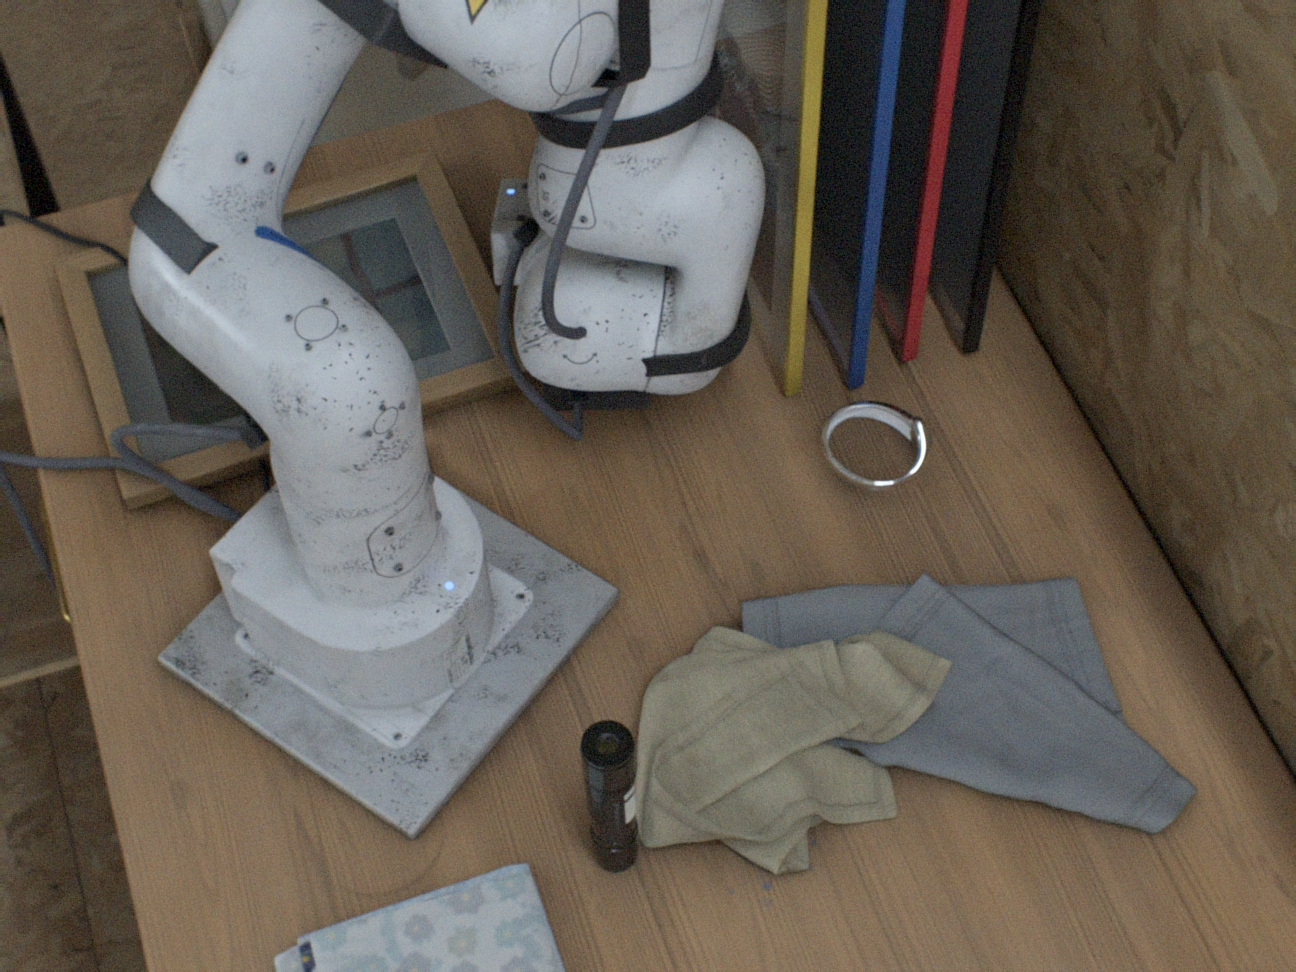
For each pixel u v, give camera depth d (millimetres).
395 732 1173
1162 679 1205
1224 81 1021
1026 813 1158
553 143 1068
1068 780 1152
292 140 1037
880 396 1322
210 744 1187
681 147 1066
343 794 1168
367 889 1136
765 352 1343
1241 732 1185
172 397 1318
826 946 1115
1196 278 1113
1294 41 948
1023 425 1308
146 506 1279
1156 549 1255
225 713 1198
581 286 1133
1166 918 1123
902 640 1208
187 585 1247
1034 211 1302
